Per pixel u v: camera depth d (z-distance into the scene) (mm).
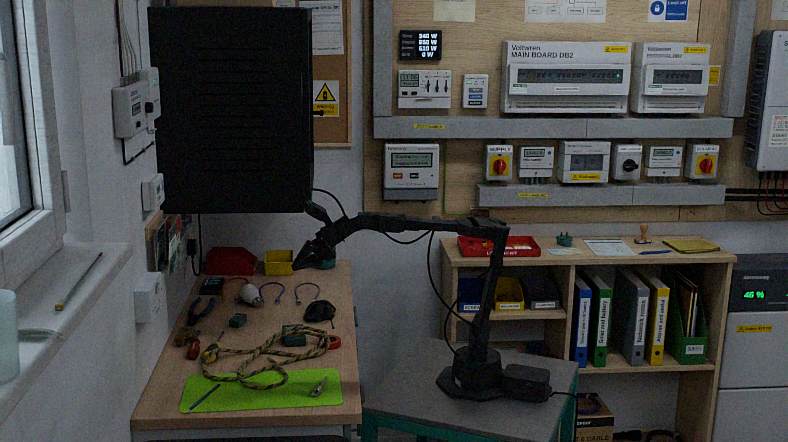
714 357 3003
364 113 2915
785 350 3069
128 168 1892
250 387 2020
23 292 1318
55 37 1499
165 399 1971
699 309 3042
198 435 1907
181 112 2173
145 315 1944
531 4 2860
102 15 1684
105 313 1686
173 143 2193
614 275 3171
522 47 2813
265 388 2018
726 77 2957
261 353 2236
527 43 2811
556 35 2896
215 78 2157
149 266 2102
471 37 2875
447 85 2876
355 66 2886
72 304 1268
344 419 1917
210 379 2074
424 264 3098
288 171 2237
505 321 3185
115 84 1783
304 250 2032
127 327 1867
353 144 2957
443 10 2842
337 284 2792
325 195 2998
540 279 3075
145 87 1906
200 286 2757
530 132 2908
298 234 3029
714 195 3024
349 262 3033
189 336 2282
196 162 2211
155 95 2053
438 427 1967
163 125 2178
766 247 3191
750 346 3053
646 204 3013
